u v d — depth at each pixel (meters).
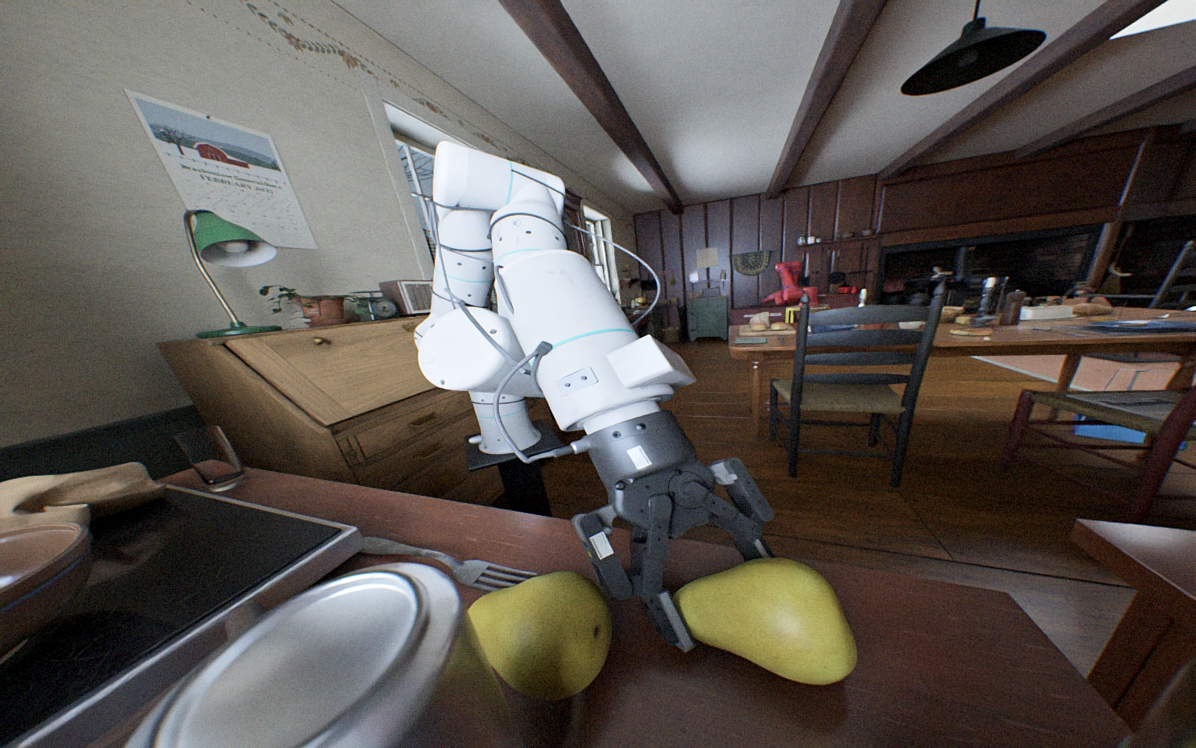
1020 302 1.342
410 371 1.067
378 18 1.390
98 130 0.811
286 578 0.243
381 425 0.908
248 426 0.875
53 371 0.754
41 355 0.741
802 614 0.164
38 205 0.740
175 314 0.920
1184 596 0.176
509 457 0.791
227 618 0.214
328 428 0.810
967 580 0.919
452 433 1.138
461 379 0.284
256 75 1.085
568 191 2.460
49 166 0.752
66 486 0.307
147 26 0.882
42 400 0.741
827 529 1.147
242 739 0.070
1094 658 0.717
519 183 0.490
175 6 0.928
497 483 1.351
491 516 0.340
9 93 0.712
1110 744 0.146
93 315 0.802
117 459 0.829
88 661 0.186
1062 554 0.972
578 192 3.393
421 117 1.643
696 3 1.453
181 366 0.867
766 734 0.159
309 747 0.063
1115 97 2.705
